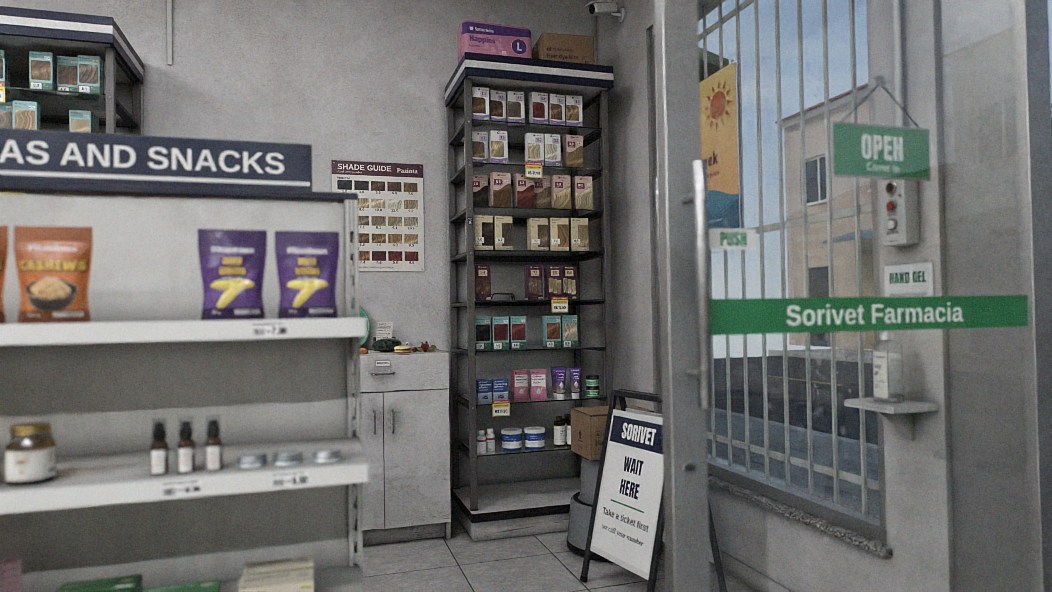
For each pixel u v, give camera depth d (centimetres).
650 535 236.9
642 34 336.5
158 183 145.8
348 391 154.9
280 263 132.0
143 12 322.1
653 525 236.7
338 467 126.0
